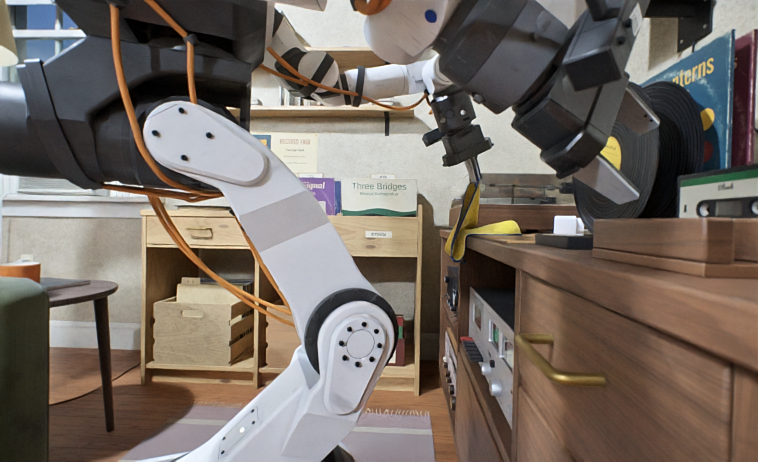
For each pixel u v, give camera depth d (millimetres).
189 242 1563
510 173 1908
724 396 158
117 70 407
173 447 1147
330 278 538
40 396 752
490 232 844
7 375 691
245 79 480
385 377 1572
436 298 1935
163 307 1589
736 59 582
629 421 224
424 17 294
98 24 463
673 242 227
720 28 782
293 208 500
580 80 246
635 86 630
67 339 2015
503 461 525
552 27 285
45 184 1952
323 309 522
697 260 209
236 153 458
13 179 2086
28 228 2034
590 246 419
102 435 1211
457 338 983
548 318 355
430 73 758
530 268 387
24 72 399
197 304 1582
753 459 144
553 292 345
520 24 279
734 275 203
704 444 168
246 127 502
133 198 1940
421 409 1419
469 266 968
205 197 538
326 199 1538
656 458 200
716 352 153
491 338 700
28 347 726
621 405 233
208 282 1805
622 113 364
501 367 606
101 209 1997
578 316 294
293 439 509
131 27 448
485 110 1910
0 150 408
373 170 1941
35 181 2001
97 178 465
